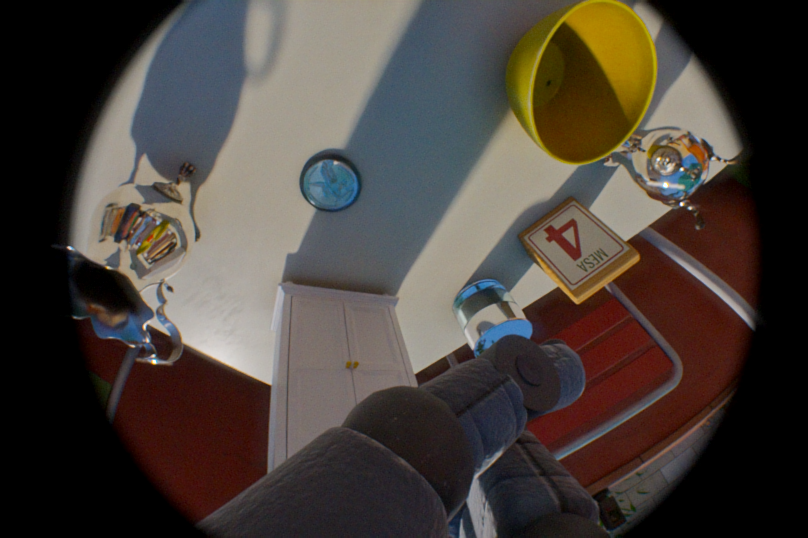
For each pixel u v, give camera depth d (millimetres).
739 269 1052
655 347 613
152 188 160
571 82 221
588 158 198
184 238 169
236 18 154
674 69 246
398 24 180
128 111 161
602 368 645
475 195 274
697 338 1013
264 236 242
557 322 1352
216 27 153
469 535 60
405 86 204
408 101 211
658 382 1002
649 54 163
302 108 195
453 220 284
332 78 189
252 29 160
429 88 209
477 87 217
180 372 764
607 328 679
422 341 383
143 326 138
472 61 205
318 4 162
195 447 676
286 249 254
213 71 167
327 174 223
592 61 201
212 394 818
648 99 180
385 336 265
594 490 884
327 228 253
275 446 158
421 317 355
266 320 294
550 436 628
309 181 222
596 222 278
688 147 195
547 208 307
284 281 273
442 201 268
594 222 279
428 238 288
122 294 150
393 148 228
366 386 216
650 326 635
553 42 205
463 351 1493
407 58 194
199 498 595
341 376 214
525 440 65
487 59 207
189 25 146
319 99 195
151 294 241
